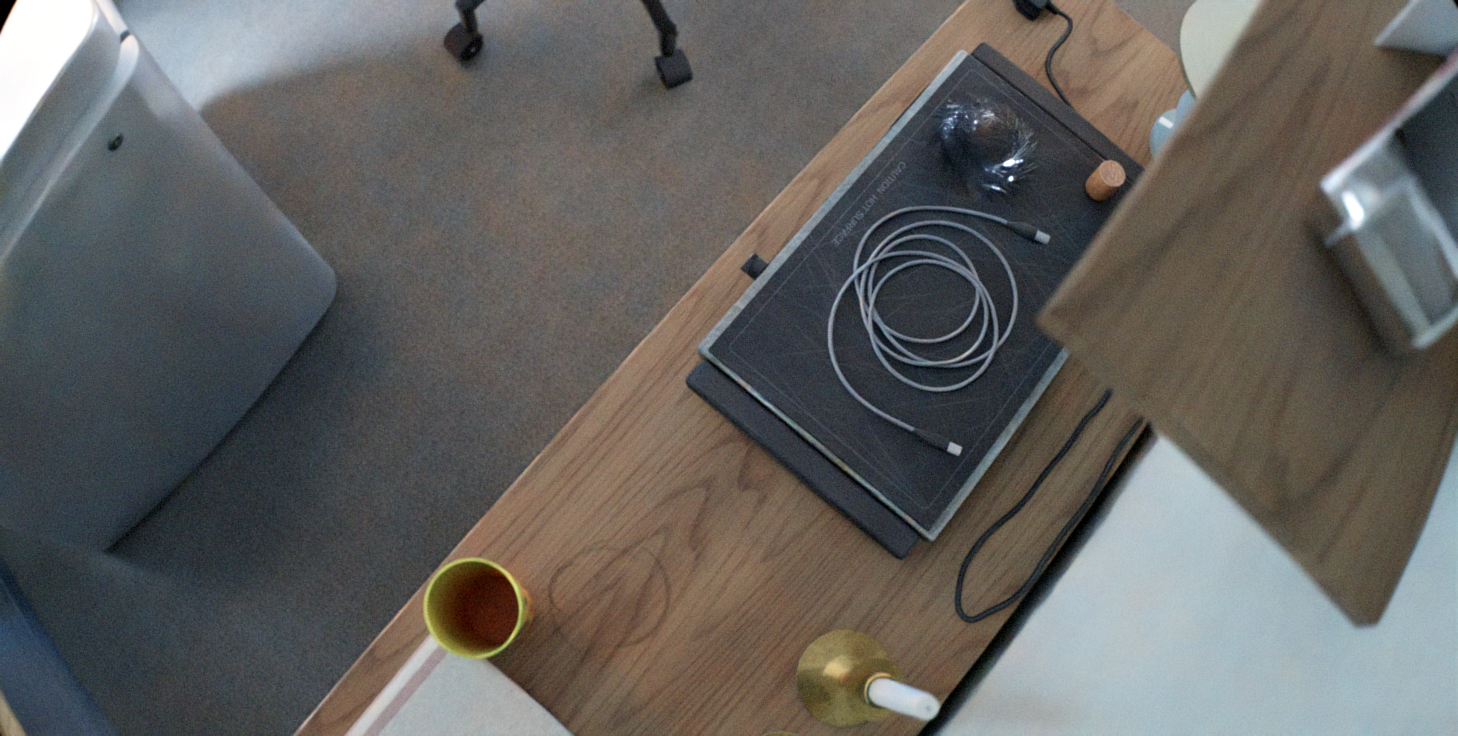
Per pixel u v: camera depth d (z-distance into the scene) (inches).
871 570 35.46
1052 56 41.08
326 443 67.14
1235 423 15.57
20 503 47.33
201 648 62.96
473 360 69.21
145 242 44.16
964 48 40.82
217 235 50.10
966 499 36.27
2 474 43.43
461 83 74.24
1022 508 36.32
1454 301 13.52
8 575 61.17
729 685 34.21
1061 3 41.85
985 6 41.46
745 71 75.85
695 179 73.41
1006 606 35.25
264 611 64.03
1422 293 13.87
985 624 35.23
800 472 34.82
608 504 35.44
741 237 38.12
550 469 35.60
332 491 66.39
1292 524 15.22
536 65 74.95
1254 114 17.09
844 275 36.32
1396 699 12.67
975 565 35.72
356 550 65.56
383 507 66.39
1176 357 15.77
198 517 65.17
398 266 70.47
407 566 65.57
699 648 34.45
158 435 57.00
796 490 35.97
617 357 69.90
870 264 36.19
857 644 34.50
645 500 35.56
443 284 70.36
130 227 42.26
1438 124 15.87
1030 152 36.85
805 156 74.42
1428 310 13.83
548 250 71.43
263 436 66.91
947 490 34.70
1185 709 20.11
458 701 32.99
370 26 75.12
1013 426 35.56
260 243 54.83
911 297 36.28
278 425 67.18
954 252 36.82
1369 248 14.53
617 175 73.12
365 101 73.47
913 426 35.16
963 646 35.00
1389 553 15.21
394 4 75.72
